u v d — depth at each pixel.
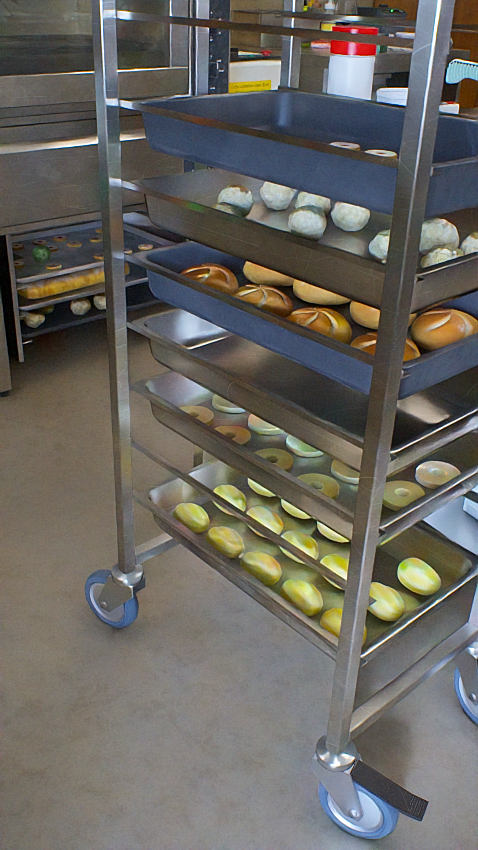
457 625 1.650
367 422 0.924
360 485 0.964
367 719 1.199
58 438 2.253
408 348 1.010
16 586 1.709
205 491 1.267
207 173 1.273
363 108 1.204
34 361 2.688
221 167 1.053
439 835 1.242
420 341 1.104
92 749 1.358
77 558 1.797
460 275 0.944
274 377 1.277
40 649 1.554
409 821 1.261
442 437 1.070
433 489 1.211
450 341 1.079
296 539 1.384
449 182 0.857
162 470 2.126
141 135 2.396
